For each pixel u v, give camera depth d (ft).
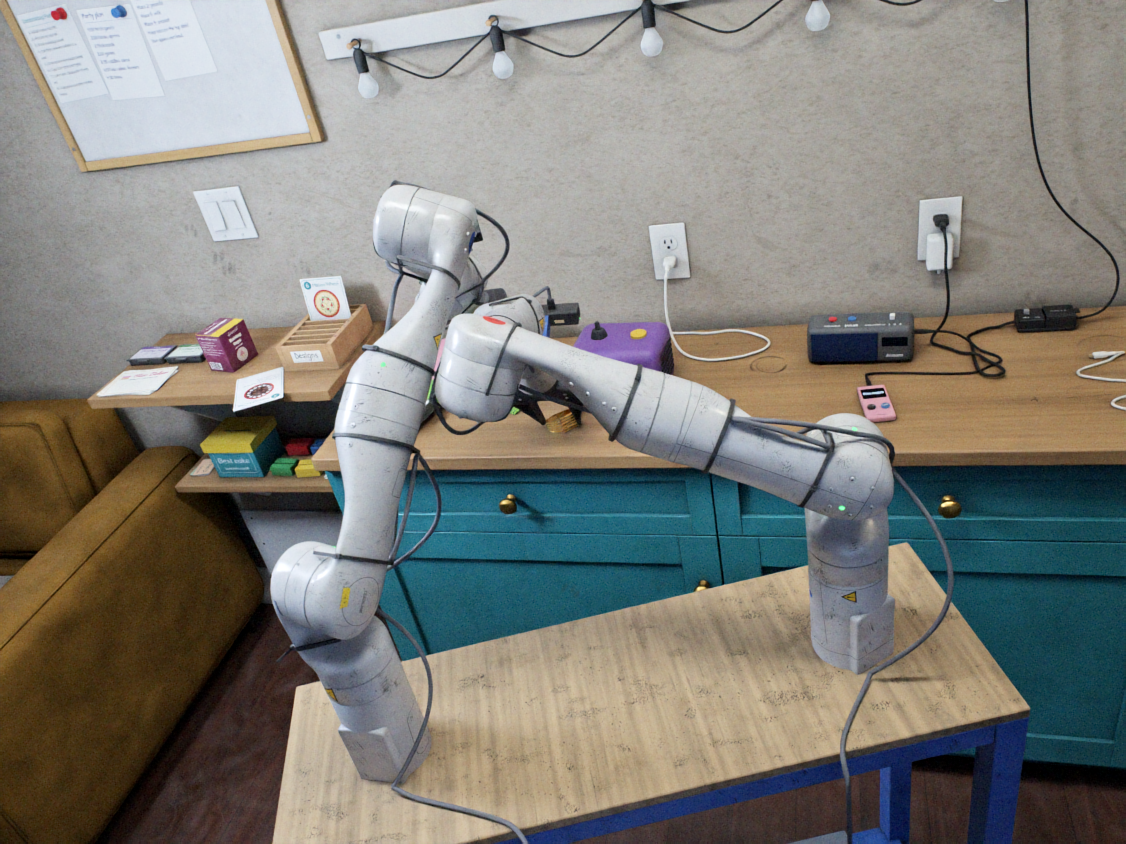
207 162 6.221
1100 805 5.716
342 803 3.585
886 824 5.237
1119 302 5.308
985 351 5.109
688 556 5.391
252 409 7.481
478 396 3.124
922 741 3.398
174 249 6.719
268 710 7.719
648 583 5.638
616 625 4.101
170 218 6.565
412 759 3.619
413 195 3.265
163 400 6.267
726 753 3.441
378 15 5.364
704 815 6.151
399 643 6.556
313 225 6.310
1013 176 5.045
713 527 5.214
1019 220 5.173
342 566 3.078
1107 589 4.845
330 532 8.099
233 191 6.286
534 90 5.398
